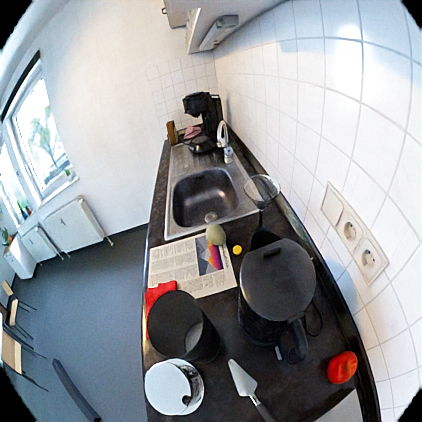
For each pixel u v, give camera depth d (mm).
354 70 148
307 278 213
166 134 1372
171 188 833
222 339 346
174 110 1267
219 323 375
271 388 238
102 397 603
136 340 1036
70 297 1304
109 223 1763
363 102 159
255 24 374
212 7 255
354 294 256
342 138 242
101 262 1654
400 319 100
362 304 224
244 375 270
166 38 892
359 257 235
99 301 1291
